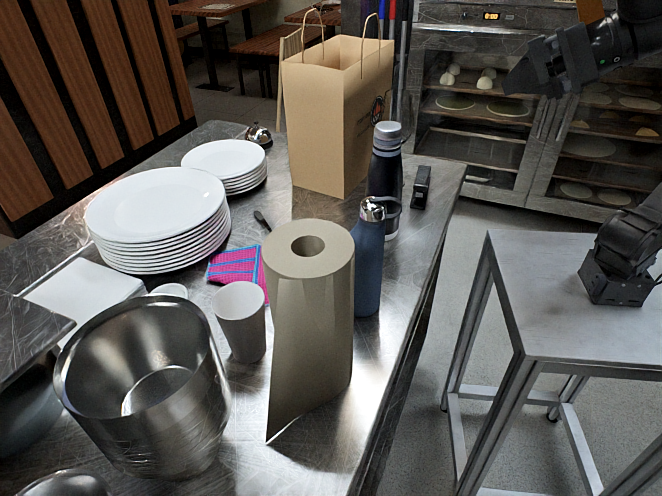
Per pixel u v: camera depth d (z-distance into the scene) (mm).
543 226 2358
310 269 448
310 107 907
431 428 1468
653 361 719
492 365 1661
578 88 425
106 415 432
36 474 525
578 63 426
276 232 501
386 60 975
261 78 3966
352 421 567
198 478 516
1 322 505
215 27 4662
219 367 449
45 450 548
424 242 863
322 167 986
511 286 868
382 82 992
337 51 1054
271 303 501
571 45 423
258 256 826
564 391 1363
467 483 1098
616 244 741
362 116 951
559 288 860
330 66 1045
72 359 422
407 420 1494
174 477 475
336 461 527
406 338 690
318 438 550
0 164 2197
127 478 518
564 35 414
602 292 801
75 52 2422
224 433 559
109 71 2652
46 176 2460
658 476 958
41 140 2383
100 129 2691
